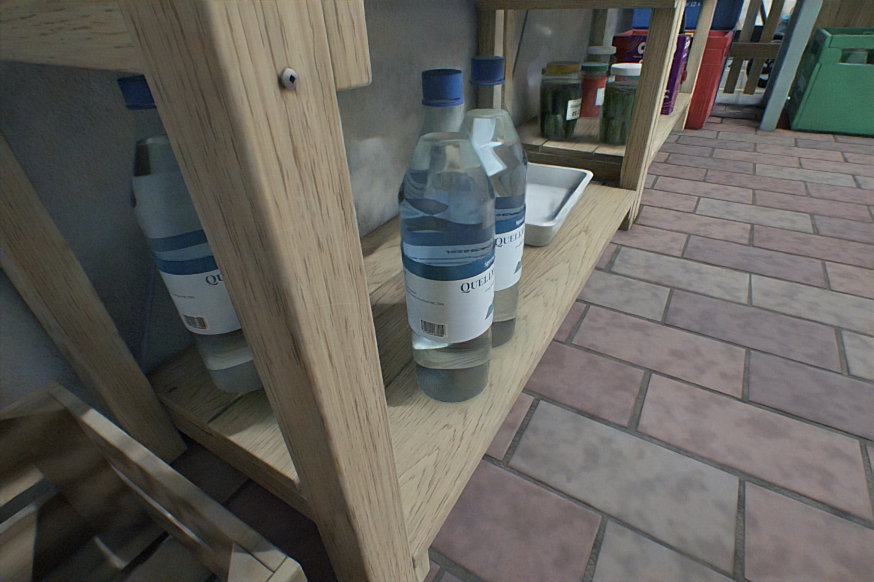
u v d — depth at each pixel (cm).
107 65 21.7
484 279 39.4
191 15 11.1
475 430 44.1
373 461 24.3
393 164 83.7
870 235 96.8
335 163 15.9
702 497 48.1
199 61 11.8
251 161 13.0
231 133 12.7
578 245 75.7
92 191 43.7
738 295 79.3
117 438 32.3
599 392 61.0
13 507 44.4
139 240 48.1
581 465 51.7
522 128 126.6
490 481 50.3
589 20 164.0
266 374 20.1
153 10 11.8
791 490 48.7
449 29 88.2
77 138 41.3
